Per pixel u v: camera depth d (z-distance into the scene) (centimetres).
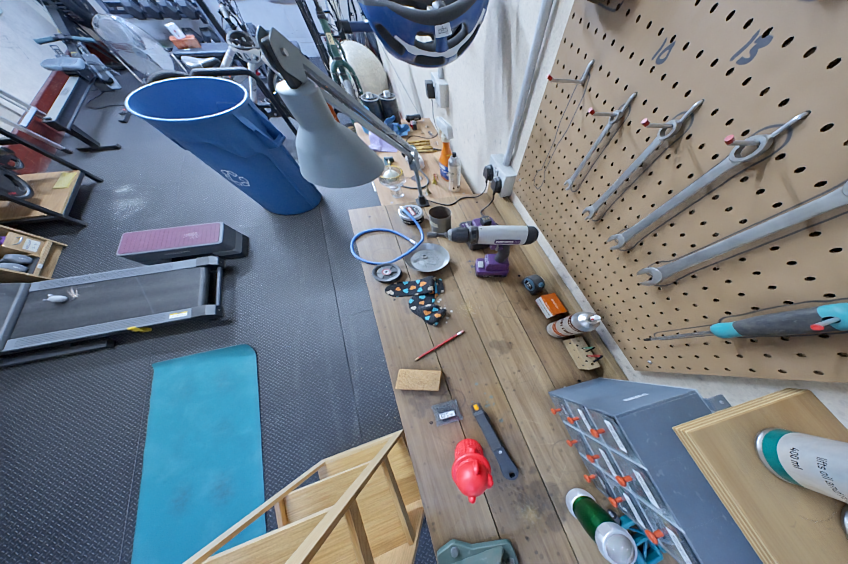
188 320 134.4
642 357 41.4
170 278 139.8
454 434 49.4
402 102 192.5
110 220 171.7
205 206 182.6
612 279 41.6
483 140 75.6
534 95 46.7
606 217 38.0
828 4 15.3
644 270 32.6
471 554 40.5
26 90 197.1
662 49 24.0
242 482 110.7
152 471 110.5
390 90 232.9
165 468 111.2
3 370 125.6
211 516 104.9
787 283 21.5
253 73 167.6
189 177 195.1
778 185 20.0
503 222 76.6
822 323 17.4
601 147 34.4
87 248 160.6
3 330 119.6
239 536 102.6
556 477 47.1
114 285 135.9
